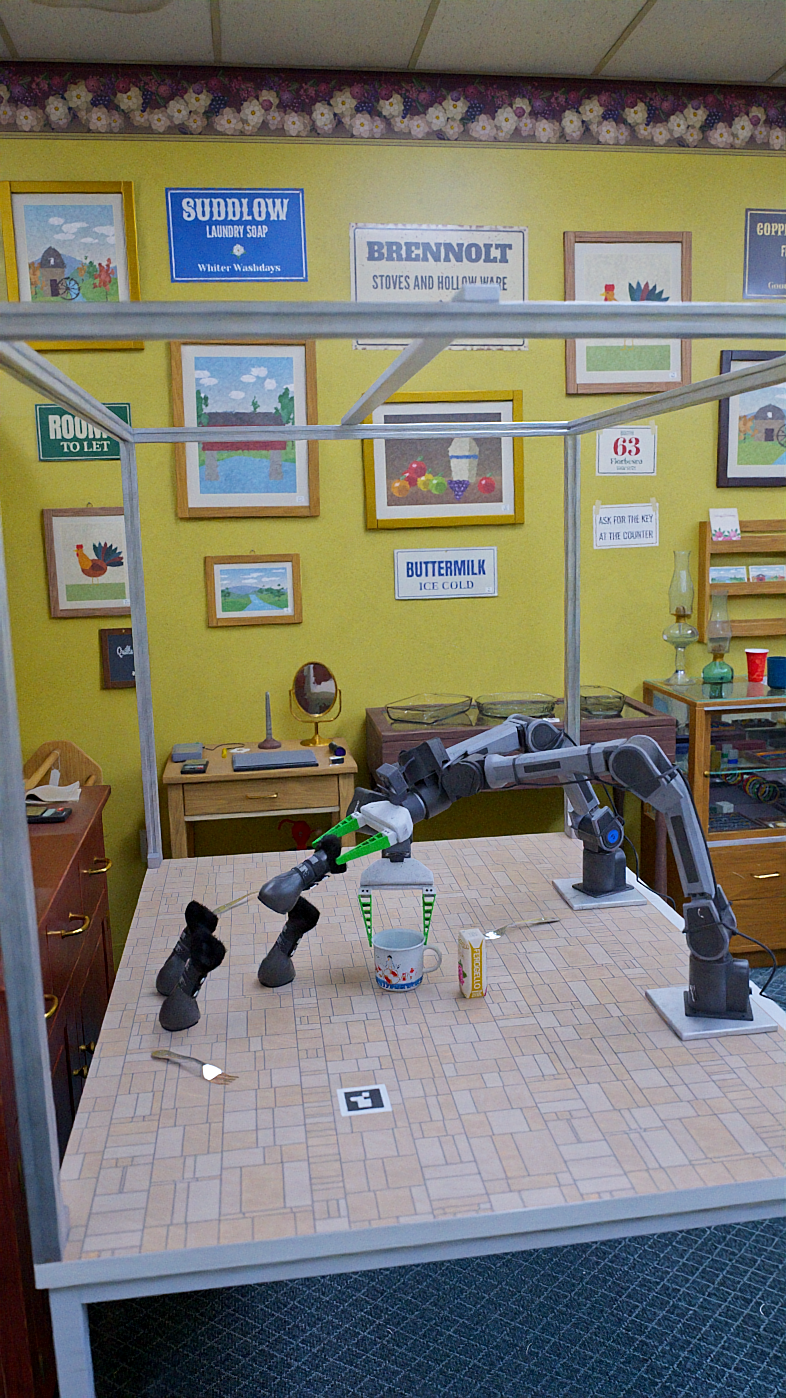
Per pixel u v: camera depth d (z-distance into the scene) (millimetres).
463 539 3612
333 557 3557
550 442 3601
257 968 1817
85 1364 1133
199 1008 1672
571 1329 1999
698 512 3719
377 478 3527
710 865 1538
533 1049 1517
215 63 3235
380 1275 2159
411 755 1739
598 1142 1287
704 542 3688
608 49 3223
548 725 1945
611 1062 1474
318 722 3540
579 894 2097
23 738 3503
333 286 3413
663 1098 1379
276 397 3436
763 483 3715
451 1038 1555
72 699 3506
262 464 3464
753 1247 2208
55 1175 1088
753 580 3747
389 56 3237
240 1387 1883
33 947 1045
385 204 3395
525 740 1940
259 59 3233
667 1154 1258
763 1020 1559
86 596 3447
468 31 3078
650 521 3698
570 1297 2082
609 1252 2208
